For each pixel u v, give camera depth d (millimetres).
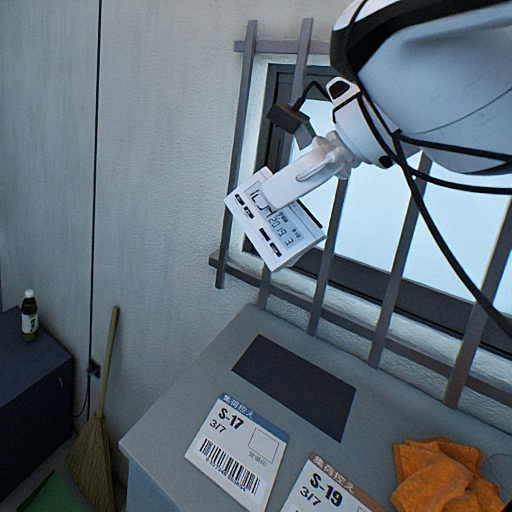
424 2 206
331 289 700
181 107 887
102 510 1187
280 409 557
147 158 989
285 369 633
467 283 219
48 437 1347
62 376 1338
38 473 1317
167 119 922
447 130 260
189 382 597
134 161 1025
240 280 839
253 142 770
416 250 623
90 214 1202
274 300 787
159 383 1085
